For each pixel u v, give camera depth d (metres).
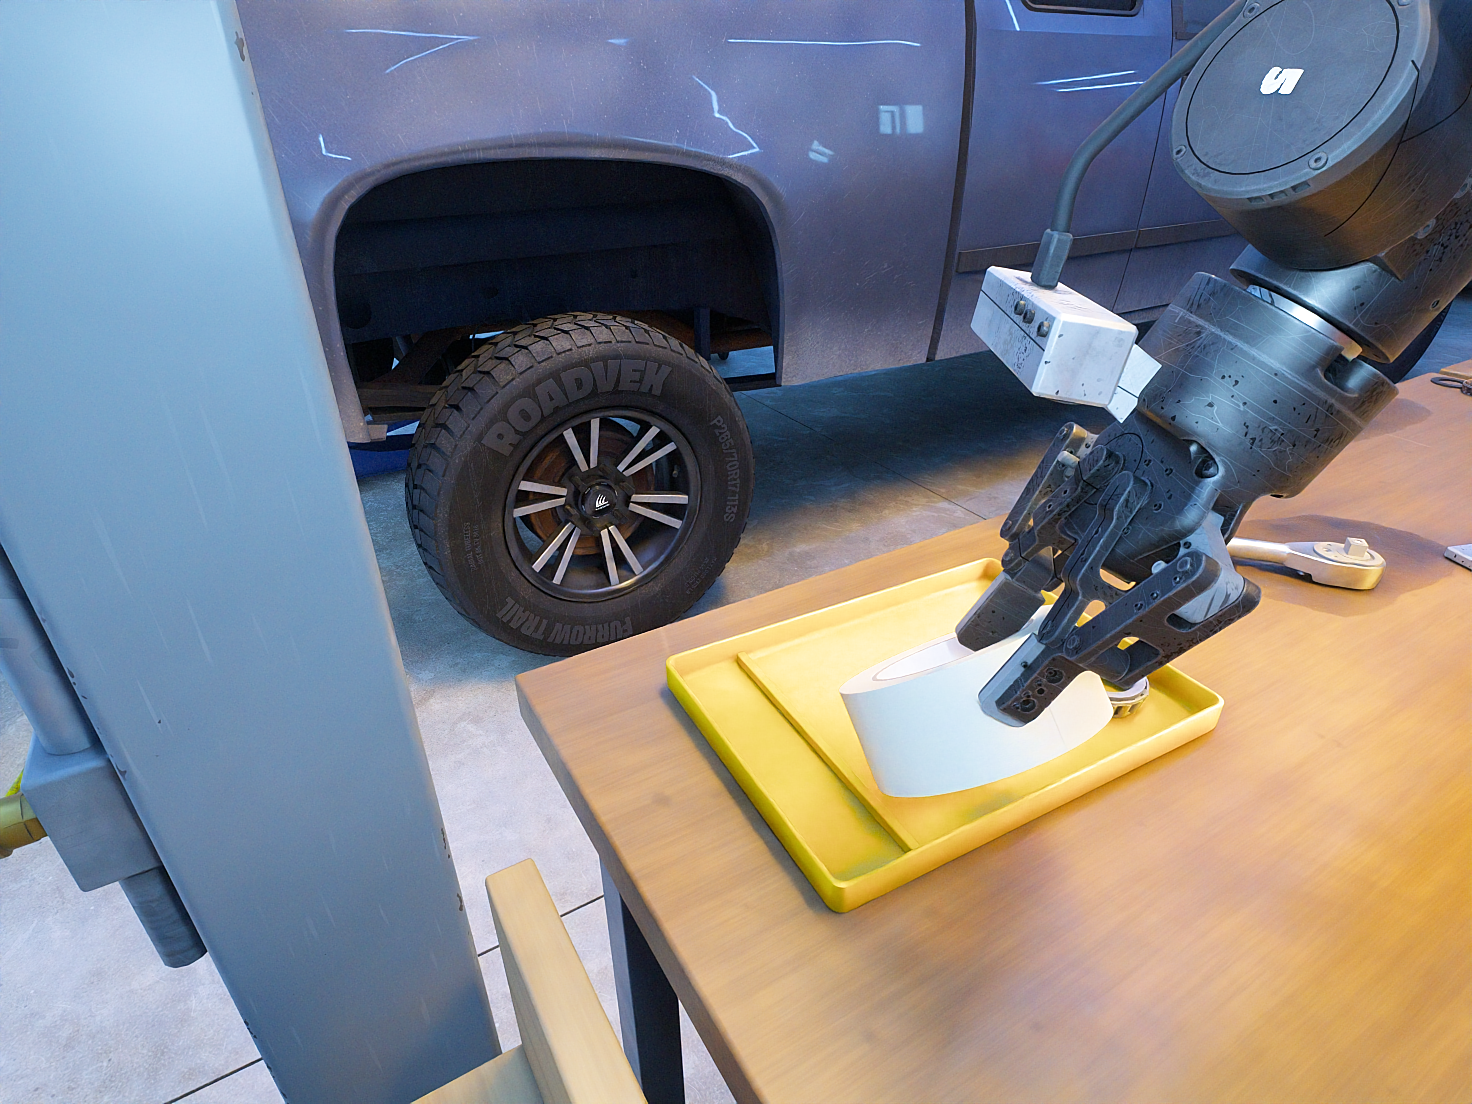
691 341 2.481
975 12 1.833
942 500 2.753
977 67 1.872
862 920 0.381
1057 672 0.310
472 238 1.709
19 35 0.199
